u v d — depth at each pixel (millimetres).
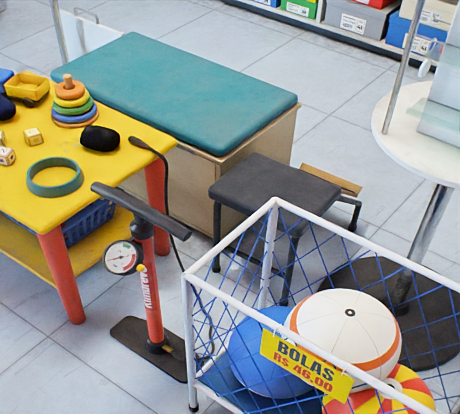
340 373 925
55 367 1553
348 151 2206
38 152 1455
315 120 2338
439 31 2436
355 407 1126
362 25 2635
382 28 2588
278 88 1738
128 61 1829
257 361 1206
